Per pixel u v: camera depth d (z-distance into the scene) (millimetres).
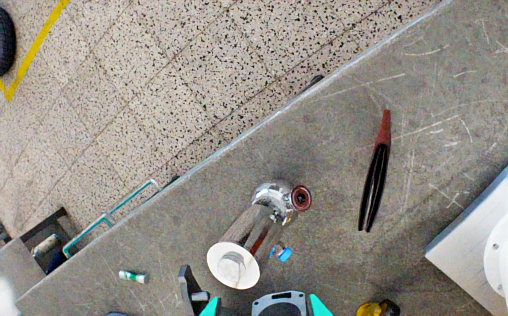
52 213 2076
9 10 1621
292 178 403
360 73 336
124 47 1451
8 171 2126
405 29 306
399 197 367
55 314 760
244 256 293
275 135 391
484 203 317
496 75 288
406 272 396
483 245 331
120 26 1420
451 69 303
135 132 1591
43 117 1792
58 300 720
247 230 309
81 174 1830
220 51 1317
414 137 340
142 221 510
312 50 1203
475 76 297
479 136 315
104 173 1759
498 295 343
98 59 1520
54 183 1955
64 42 1556
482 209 320
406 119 336
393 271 401
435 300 395
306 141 381
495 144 311
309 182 397
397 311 380
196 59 1361
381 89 335
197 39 1329
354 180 378
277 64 1263
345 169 377
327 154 378
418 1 1019
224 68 1336
